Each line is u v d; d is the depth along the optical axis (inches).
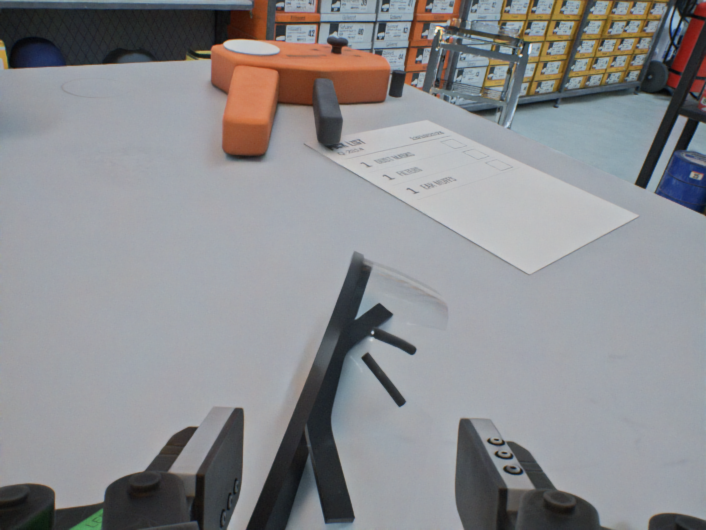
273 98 17.55
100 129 16.68
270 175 15.61
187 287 10.93
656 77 180.79
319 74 20.42
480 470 4.49
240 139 15.69
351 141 18.50
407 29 109.02
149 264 11.39
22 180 13.54
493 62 130.06
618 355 10.96
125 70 21.67
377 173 16.61
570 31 143.08
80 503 7.01
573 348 10.95
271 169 15.95
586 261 13.93
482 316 11.43
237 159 16.21
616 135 139.97
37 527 3.31
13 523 3.20
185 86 21.04
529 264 13.35
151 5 79.69
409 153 18.30
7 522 3.21
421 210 14.97
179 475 3.96
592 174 19.05
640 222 16.31
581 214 16.12
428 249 13.39
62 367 8.81
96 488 7.21
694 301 13.03
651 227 16.12
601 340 11.29
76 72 20.70
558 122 142.65
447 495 7.82
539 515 3.54
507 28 95.76
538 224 15.21
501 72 133.76
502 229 14.68
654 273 13.89
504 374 10.06
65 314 9.83
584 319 11.83
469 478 4.86
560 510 3.56
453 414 9.09
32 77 19.63
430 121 21.47
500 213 15.46
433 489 7.87
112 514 3.33
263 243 12.63
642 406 9.84
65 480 7.24
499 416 9.19
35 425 7.87
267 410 8.65
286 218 13.72
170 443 4.80
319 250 12.70
